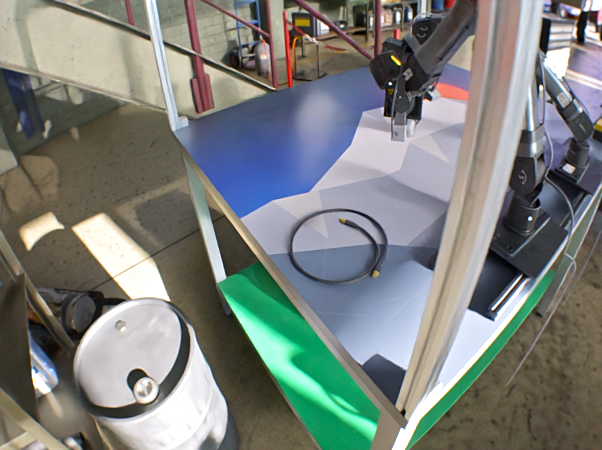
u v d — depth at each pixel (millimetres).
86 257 2060
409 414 402
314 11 1531
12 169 3249
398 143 959
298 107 1195
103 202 2528
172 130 1138
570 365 1255
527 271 542
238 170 908
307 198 794
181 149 1100
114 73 1145
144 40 1164
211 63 1382
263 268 1577
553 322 1442
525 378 1264
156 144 3199
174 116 1123
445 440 1140
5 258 923
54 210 2512
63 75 1023
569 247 1242
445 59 625
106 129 3676
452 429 1168
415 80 694
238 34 4544
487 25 166
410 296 567
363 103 1190
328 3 5403
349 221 708
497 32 168
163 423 774
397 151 926
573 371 1229
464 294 282
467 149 212
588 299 1497
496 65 177
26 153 3531
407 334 513
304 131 1049
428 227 691
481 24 169
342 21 5593
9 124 3297
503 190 223
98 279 1908
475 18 521
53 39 947
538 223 615
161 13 4000
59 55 984
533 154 523
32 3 846
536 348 1359
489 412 1189
